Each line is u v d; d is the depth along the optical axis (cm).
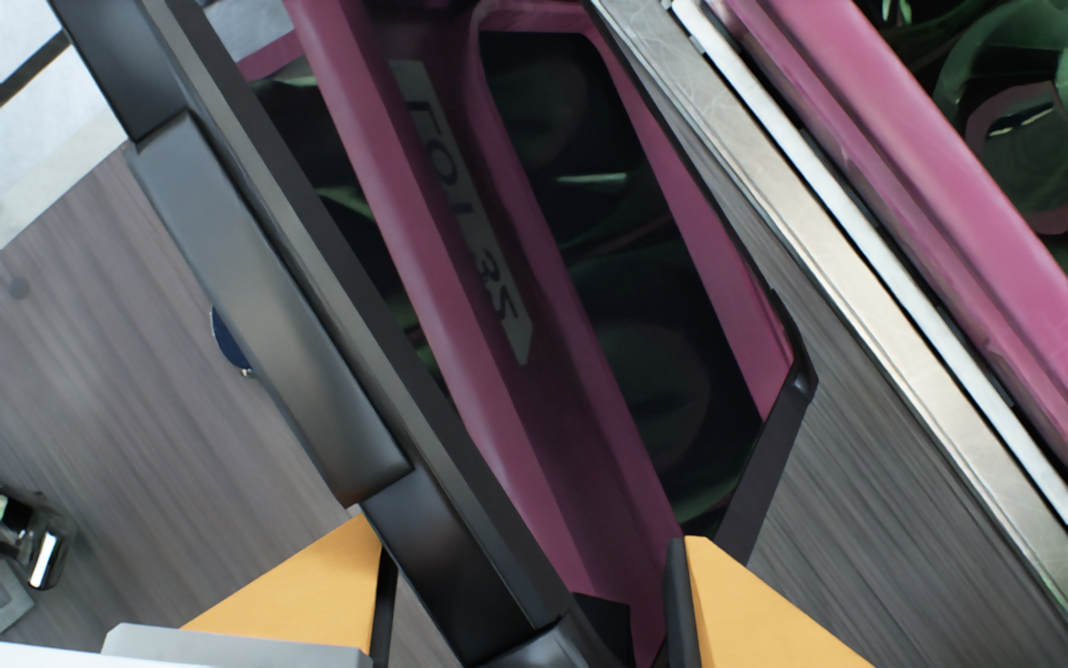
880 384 69.3
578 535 22.1
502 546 19.9
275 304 19.7
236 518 74.1
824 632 20.2
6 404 75.9
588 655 20.1
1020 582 68.4
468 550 20.0
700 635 20.5
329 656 18.0
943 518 68.9
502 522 20.1
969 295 50.2
